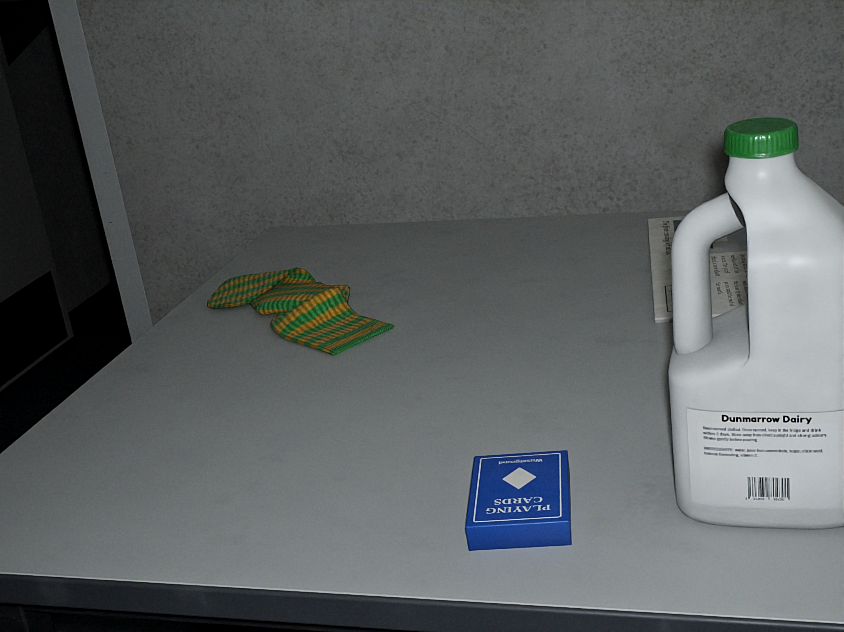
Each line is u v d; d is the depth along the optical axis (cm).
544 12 162.5
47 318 321.9
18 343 309.6
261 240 143.9
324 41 173.0
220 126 183.1
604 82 164.1
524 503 75.6
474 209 177.0
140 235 195.2
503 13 164.1
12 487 91.3
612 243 125.7
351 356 106.5
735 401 69.4
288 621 74.0
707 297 71.5
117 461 93.0
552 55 164.6
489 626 69.8
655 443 84.3
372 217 182.2
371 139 177.1
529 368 99.0
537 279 118.6
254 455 90.9
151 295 199.3
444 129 173.3
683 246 70.2
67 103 357.0
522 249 127.8
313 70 175.2
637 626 66.9
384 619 71.8
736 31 156.6
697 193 166.7
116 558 79.5
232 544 79.2
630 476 80.5
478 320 110.5
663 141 165.1
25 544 82.8
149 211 192.8
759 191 66.3
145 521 83.6
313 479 86.1
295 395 100.2
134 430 98.0
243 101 180.4
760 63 157.4
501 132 171.1
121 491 88.3
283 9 172.7
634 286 113.3
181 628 197.0
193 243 193.0
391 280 124.1
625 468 81.6
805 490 70.4
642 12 159.0
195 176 187.9
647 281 114.0
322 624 73.4
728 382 69.1
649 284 113.2
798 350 67.1
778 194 66.1
